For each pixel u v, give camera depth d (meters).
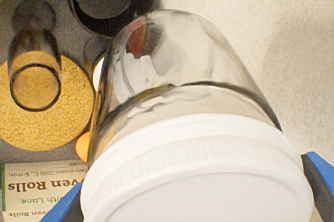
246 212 0.086
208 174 0.075
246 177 0.077
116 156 0.084
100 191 0.080
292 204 0.087
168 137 0.081
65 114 0.531
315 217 0.207
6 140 0.507
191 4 0.371
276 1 0.247
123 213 0.081
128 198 0.075
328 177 0.085
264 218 0.089
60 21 0.460
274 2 0.249
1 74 0.450
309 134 0.218
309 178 0.094
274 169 0.075
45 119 0.520
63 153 0.580
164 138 0.081
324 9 0.203
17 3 0.417
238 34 0.293
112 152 0.085
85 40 0.492
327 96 0.204
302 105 0.225
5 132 0.499
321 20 0.206
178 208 0.081
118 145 0.084
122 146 0.084
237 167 0.073
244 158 0.073
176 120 0.082
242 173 0.076
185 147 0.076
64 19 0.461
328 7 0.199
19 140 0.518
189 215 0.084
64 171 0.560
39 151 0.557
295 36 0.230
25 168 0.541
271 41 0.254
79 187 0.110
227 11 0.308
